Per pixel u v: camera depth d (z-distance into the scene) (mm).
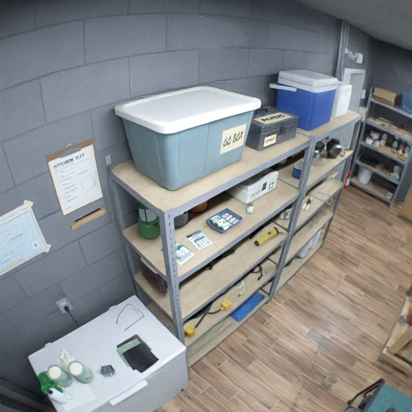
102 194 1289
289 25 1644
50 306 1315
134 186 1119
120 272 1626
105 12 843
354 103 3451
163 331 1474
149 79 1173
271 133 1403
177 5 1040
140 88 1165
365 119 3702
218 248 1397
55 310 1354
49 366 1063
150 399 1474
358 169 4264
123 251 1569
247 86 1666
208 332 2002
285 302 2615
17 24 618
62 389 1078
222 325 2192
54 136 979
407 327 2008
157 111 1017
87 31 843
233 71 1517
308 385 1870
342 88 1916
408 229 3523
